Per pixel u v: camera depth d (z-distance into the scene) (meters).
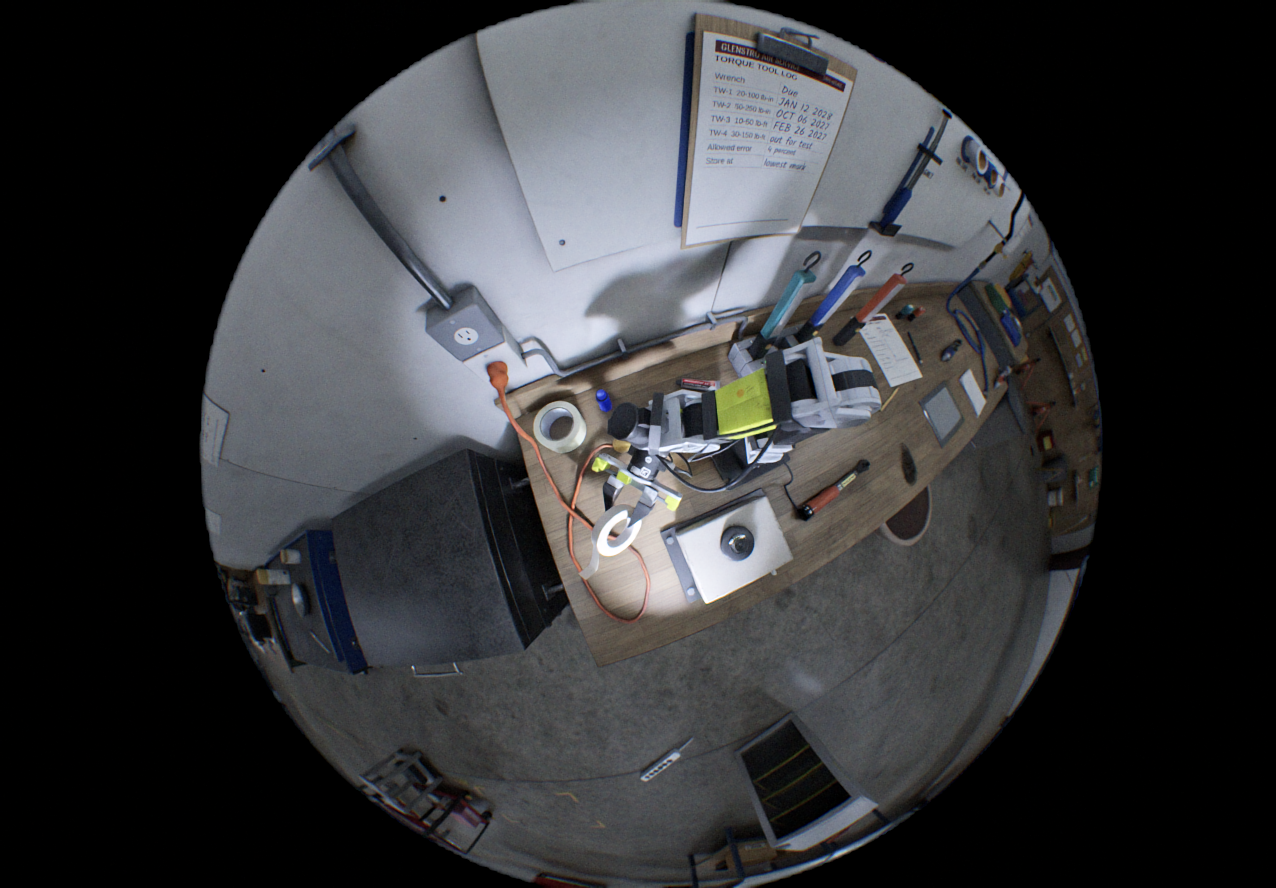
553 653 1.232
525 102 0.098
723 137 0.171
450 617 0.455
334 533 0.486
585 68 0.081
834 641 1.221
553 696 1.156
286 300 0.104
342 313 0.189
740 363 0.600
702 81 0.105
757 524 0.465
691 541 0.459
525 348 0.438
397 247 0.161
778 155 0.196
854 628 1.235
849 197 0.277
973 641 1.045
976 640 1.039
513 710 1.112
